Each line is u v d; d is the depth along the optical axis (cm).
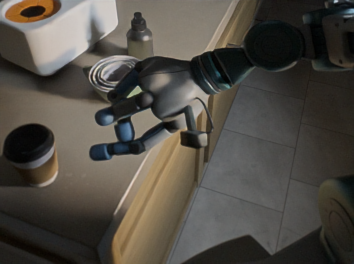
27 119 70.4
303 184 151.0
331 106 184.1
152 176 83.9
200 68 49.5
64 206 57.0
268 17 245.3
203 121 117.6
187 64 51.0
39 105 73.2
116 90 53.6
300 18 244.6
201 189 149.1
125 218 73.1
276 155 161.7
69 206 57.0
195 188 137.6
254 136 169.7
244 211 142.0
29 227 56.2
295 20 242.7
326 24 44.6
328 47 44.7
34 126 56.9
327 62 45.6
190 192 133.7
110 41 89.3
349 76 201.2
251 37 47.6
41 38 72.0
